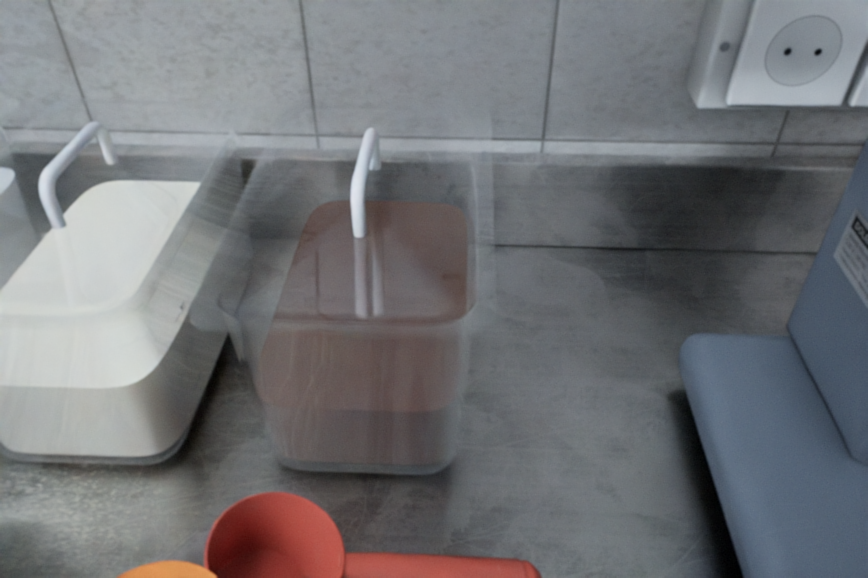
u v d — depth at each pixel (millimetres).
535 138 614
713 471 432
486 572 383
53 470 469
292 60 580
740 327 574
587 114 597
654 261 643
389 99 597
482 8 546
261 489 456
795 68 510
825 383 434
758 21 490
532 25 552
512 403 512
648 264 640
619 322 580
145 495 454
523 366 541
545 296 606
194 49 578
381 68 580
